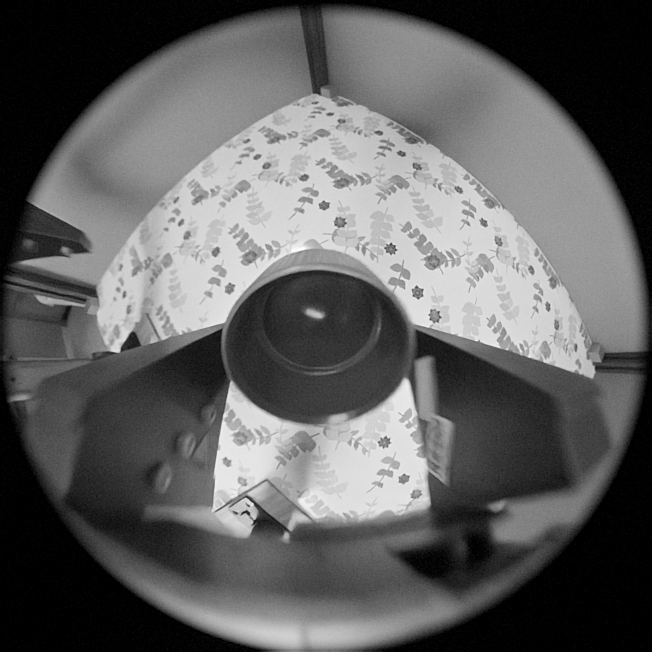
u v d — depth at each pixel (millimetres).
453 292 370
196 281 415
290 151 428
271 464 371
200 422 65
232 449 379
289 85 385
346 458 361
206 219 428
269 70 308
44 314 987
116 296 440
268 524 332
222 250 416
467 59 140
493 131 245
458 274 372
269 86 358
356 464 359
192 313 410
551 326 342
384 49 217
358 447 361
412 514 56
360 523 54
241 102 362
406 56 210
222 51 194
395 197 395
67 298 344
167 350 53
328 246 397
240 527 352
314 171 416
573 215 219
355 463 359
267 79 333
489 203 378
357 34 201
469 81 183
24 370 118
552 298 346
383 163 405
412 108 340
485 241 372
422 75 237
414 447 352
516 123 189
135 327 412
